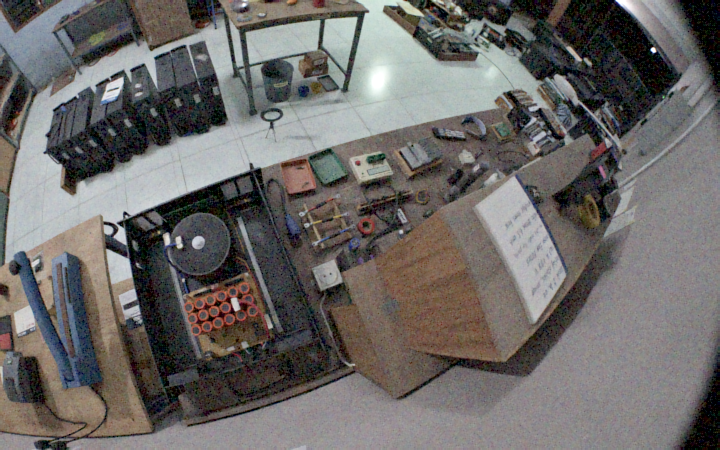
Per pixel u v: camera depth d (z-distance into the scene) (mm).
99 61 2544
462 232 237
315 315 788
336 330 749
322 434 383
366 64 2327
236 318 724
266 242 869
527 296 203
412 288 359
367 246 853
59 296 656
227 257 755
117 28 2319
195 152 1942
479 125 1072
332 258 860
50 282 670
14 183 1924
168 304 798
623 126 1912
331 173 964
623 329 117
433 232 273
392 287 427
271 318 787
